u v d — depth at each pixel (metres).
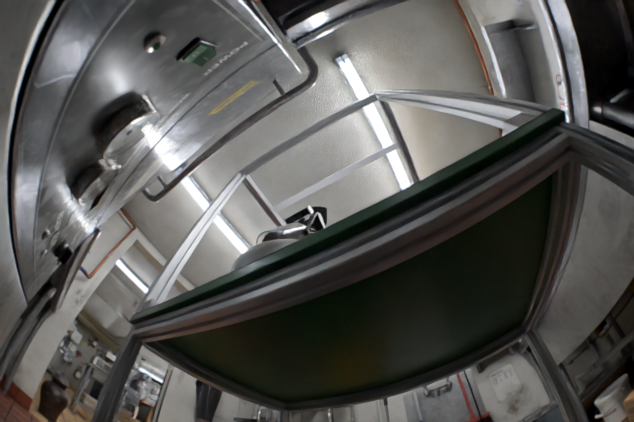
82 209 0.214
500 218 0.222
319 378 0.428
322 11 0.196
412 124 1.469
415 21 1.098
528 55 0.741
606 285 0.292
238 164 1.586
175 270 0.502
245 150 1.537
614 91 0.215
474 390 1.131
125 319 2.723
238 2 0.106
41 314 0.581
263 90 0.578
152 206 1.729
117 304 2.615
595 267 0.352
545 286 0.268
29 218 0.082
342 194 1.731
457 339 0.373
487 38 0.752
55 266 0.239
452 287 0.277
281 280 0.237
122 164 0.240
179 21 0.086
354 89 1.290
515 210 0.217
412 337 0.343
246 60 0.244
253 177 1.641
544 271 0.272
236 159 1.566
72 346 2.864
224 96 0.356
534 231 0.237
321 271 0.205
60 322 0.713
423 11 1.053
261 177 1.644
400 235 0.188
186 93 0.212
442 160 1.603
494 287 0.291
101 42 0.052
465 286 0.279
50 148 0.070
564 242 0.214
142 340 0.311
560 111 0.155
